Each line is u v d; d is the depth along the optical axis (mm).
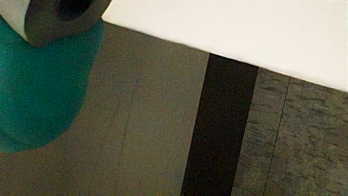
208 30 263
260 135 1160
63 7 133
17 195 888
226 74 1107
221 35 261
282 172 1143
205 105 1090
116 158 994
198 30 265
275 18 250
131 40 961
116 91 964
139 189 1041
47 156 907
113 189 1004
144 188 1048
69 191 948
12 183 878
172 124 1057
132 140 1007
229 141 1152
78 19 139
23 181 890
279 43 250
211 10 263
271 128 1151
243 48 257
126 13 281
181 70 1043
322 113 1109
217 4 261
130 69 972
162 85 1023
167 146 1061
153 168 1051
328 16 241
